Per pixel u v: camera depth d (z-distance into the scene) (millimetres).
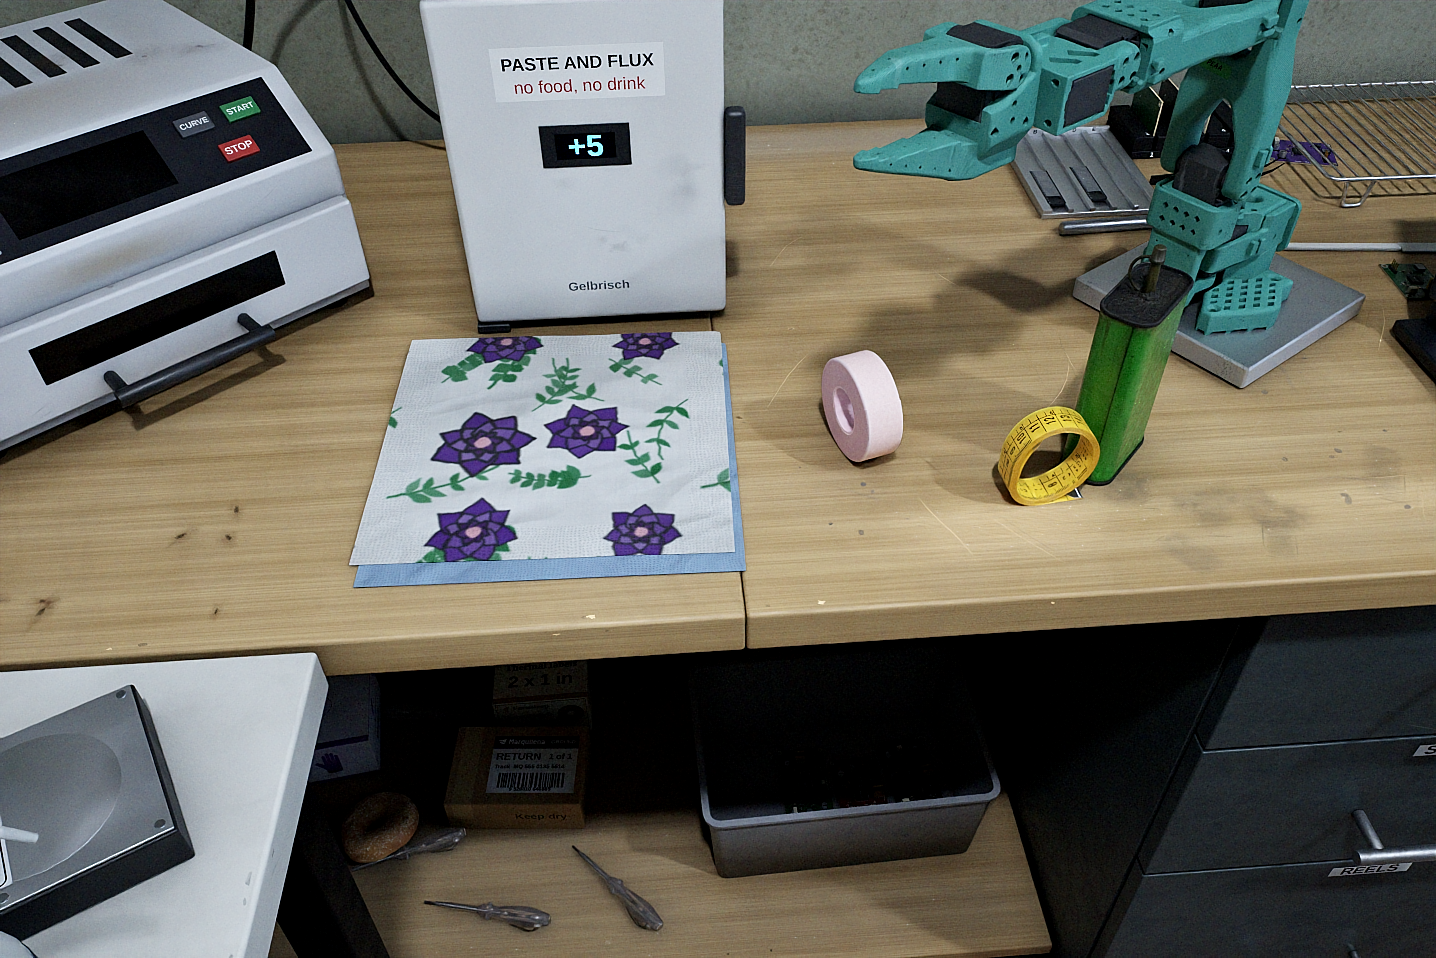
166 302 760
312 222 808
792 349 838
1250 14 621
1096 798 1041
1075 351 831
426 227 976
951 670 1294
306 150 802
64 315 718
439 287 906
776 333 853
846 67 1101
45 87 790
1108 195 984
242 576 675
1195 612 675
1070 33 589
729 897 1218
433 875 1241
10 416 724
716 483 727
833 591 660
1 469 749
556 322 867
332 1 1025
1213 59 701
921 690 1352
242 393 807
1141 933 1022
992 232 958
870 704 1358
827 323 862
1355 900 1008
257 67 811
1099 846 1040
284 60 1058
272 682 617
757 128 1110
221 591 666
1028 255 930
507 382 807
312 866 696
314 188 814
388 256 942
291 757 583
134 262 748
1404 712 810
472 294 898
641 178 777
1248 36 630
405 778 1332
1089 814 1061
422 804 1306
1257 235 802
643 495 719
